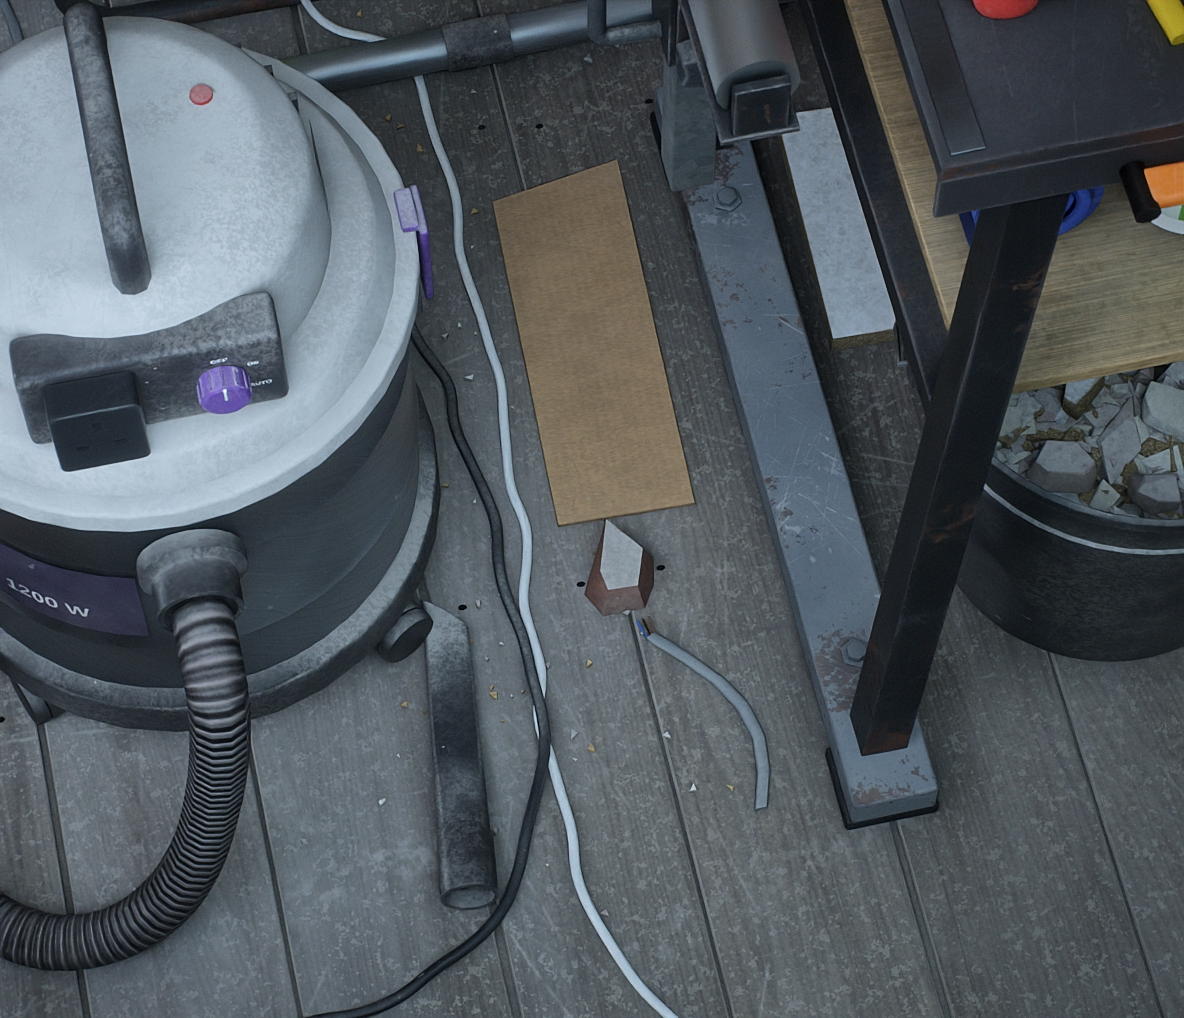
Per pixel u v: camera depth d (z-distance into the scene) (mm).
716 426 2506
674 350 2536
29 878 2341
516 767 2380
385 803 2367
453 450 2497
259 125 2047
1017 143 1684
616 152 2618
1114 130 1688
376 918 2328
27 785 2374
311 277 2078
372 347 2112
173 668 2271
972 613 2435
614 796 2369
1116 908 2330
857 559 2407
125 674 2284
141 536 2107
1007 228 1803
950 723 2395
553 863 2346
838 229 2564
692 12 1683
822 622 2384
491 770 2379
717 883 2339
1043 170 1700
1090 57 1708
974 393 1945
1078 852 2350
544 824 2360
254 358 2015
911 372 2234
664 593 2442
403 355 2131
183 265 2001
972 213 2025
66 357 1992
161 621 2116
